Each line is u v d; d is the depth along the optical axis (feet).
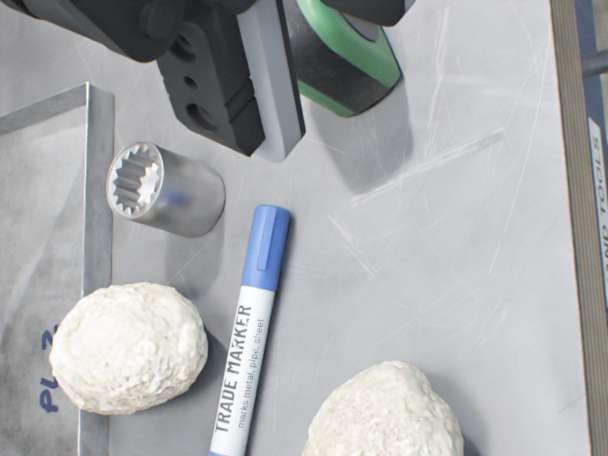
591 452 1.133
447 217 1.303
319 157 1.456
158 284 1.502
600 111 1.775
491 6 1.313
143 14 0.371
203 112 0.515
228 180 1.564
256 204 1.519
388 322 1.334
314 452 1.136
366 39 1.305
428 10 1.376
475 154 1.292
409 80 1.377
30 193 1.882
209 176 1.539
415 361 1.298
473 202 1.282
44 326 1.789
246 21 0.453
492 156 1.275
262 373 1.456
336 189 1.426
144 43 0.380
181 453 1.531
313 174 1.458
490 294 1.245
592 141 1.687
